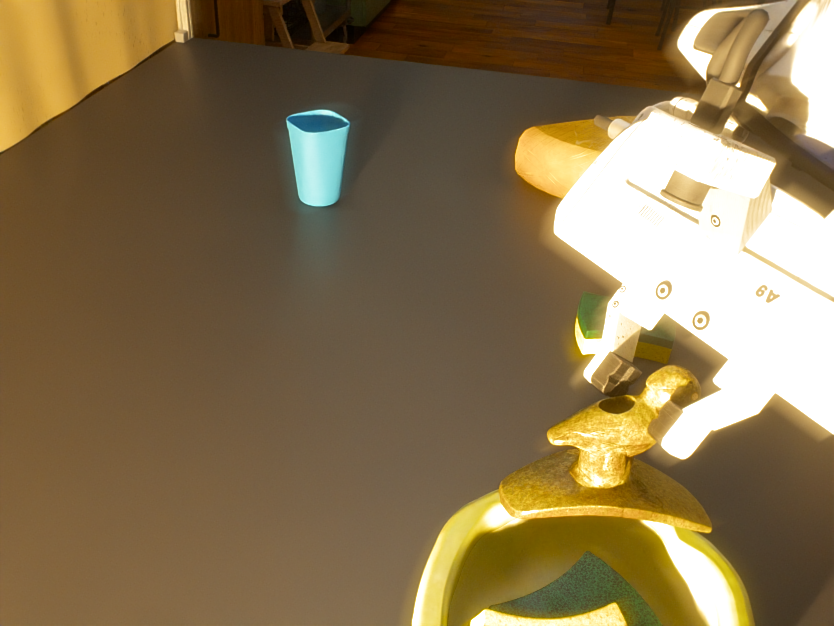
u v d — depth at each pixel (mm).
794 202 320
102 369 711
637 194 387
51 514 577
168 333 759
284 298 818
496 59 4384
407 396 703
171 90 1283
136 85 1293
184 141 1123
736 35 301
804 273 320
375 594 536
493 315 812
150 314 783
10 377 696
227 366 724
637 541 523
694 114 309
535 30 4897
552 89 1383
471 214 989
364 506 598
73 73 1200
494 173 1090
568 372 743
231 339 757
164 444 640
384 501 603
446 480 624
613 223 391
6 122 1064
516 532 516
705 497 624
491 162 1120
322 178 955
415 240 929
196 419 665
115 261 858
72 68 1195
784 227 330
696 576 479
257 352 743
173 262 863
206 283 833
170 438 646
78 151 1078
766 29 346
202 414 671
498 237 945
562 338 786
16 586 527
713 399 335
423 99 1310
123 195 982
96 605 519
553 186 1019
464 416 686
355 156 1112
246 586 536
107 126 1152
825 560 580
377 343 764
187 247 890
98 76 1274
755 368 319
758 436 684
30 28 1089
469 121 1241
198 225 931
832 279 311
